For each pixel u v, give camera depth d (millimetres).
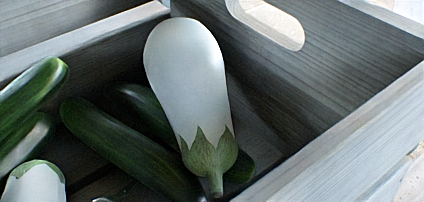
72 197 391
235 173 383
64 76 402
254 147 439
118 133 391
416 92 226
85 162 424
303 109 374
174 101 358
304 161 181
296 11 328
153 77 373
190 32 370
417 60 264
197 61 361
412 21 270
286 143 418
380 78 292
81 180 410
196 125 345
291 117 393
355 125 198
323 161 184
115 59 472
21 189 327
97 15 426
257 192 169
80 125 408
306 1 315
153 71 372
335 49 313
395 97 213
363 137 205
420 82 223
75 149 437
